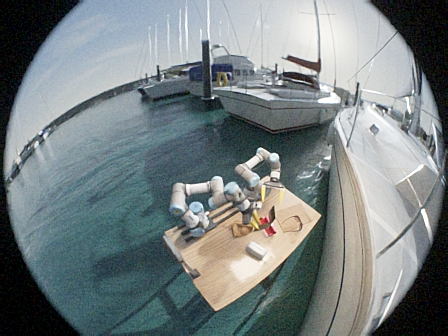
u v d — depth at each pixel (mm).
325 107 4367
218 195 691
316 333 263
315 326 346
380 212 444
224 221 1083
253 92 3853
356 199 596
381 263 224
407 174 452
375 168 802
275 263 785
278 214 1106
